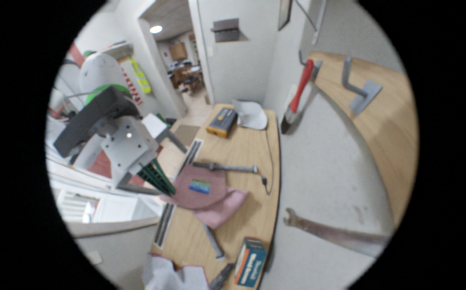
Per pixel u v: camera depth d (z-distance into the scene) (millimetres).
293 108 181
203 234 152
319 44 80
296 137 215
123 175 212
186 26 1511
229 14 336
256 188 225
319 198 87
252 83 914
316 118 134
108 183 430
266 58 633
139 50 555
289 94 271
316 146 128
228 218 171
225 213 179
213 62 781
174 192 146
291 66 244
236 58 706
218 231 159
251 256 83
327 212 62
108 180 441
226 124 329
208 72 884
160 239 121
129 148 91
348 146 60
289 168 222
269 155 284
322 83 94
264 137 329
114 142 75
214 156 292
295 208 135
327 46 63
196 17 349
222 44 597
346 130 65
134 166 106
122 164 82
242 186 231
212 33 504
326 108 105
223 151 302
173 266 75
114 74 60
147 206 776
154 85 1144
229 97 1165
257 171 255
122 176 208
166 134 386
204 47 630
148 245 190
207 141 331
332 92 75
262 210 187
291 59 234
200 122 1725
